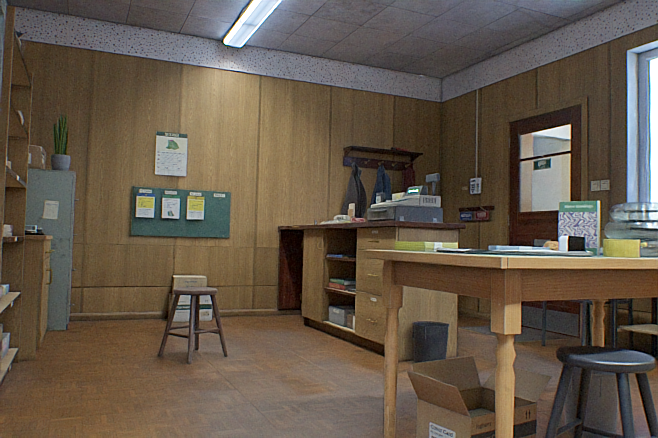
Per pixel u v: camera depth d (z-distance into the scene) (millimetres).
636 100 4510
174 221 5456
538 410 2673
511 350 1568
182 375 3184
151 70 5423
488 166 5982
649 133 4447
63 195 4601
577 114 4922
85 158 5158
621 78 4528
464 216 6259
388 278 2144
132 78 5348
